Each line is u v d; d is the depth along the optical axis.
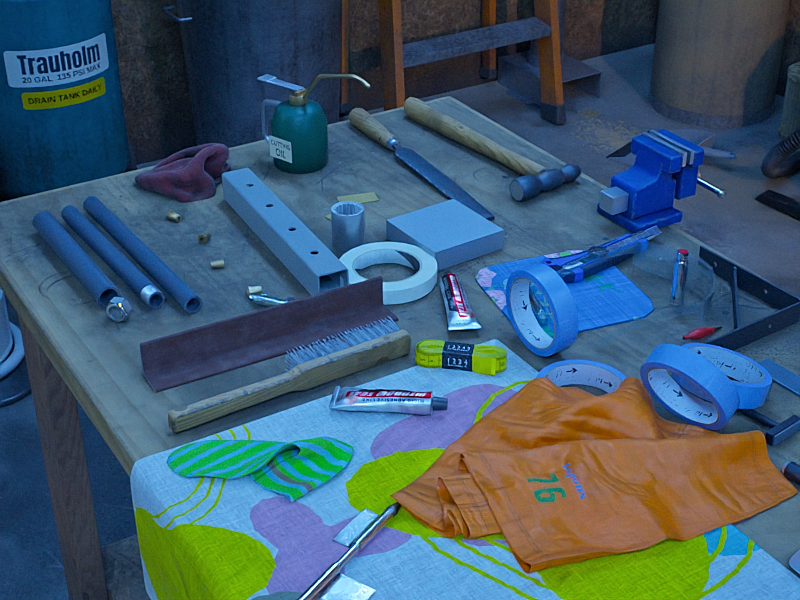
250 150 1.811
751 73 3.811
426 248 1.512
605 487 1.134
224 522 1.127
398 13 3.491
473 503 1.124
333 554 1.091
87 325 1.412
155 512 1.160
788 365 1.339
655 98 3.991
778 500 1.149
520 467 1.162
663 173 1.584
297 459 1.176
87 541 1.830
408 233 1.540
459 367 1.328
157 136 3.668
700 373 1.177
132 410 1.274
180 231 1.601
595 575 1.068
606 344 1.375
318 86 3.355
